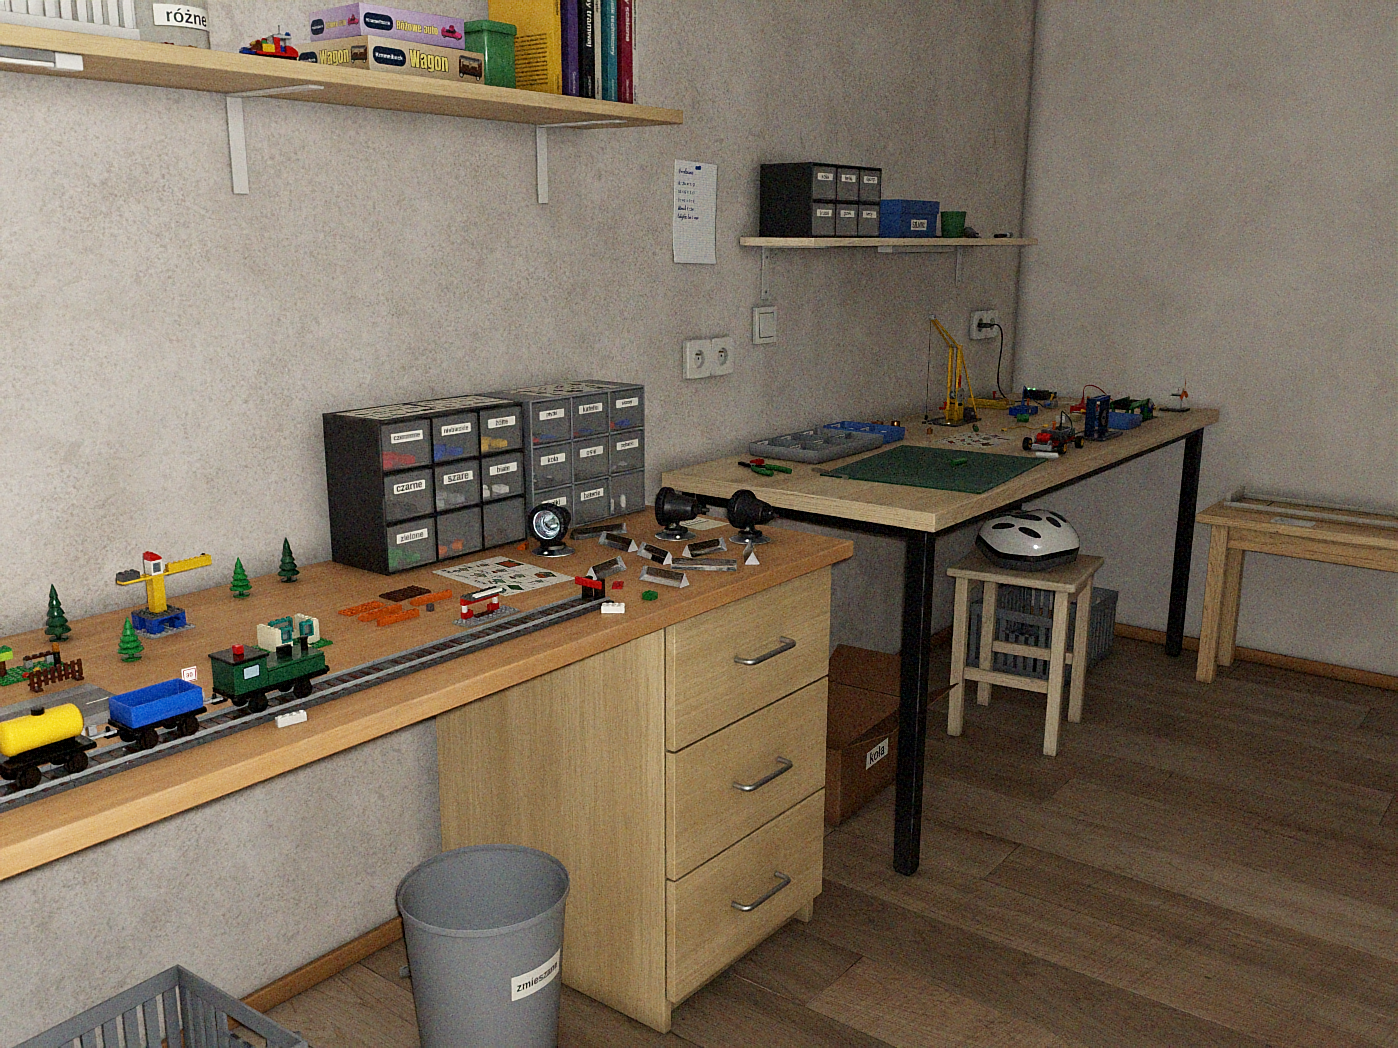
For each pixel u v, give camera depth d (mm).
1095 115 3749
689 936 1969
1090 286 3853
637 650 1869
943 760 3036
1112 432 3156
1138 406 3373
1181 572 3731
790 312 2981
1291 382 3548
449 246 2127
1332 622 3598
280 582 1867
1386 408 3412
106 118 1640
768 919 2158
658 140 2513
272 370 1891
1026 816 2746
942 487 2477
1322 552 3326
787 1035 1990
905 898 2404
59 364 1638
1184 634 3871
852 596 3427
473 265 2176
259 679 1324
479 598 1675
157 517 1779
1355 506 3474
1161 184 3668
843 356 3203
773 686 2058
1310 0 3345
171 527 1798
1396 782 2926
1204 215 3610
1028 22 3769
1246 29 3454
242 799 1961
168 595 1810
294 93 1759
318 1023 2014
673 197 2576
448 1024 1817
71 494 1676
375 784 2173
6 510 1612
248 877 1992
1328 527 3308
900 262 3366
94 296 1662
